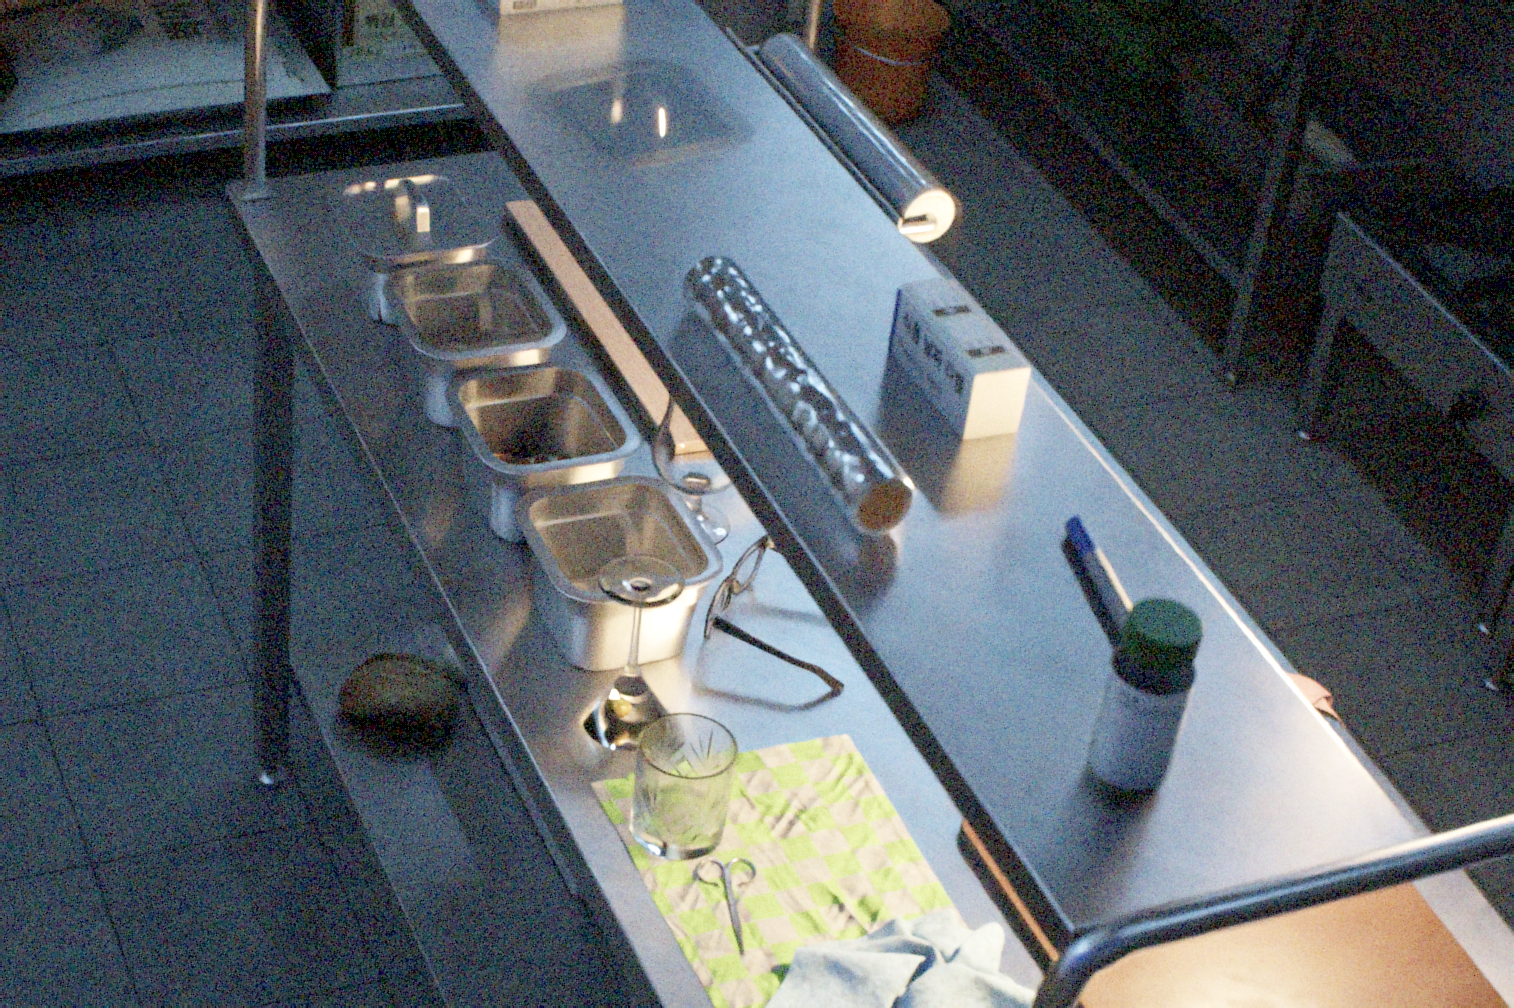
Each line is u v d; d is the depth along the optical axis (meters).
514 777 3.349
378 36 4.804
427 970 3.121
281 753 3.593
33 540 4.003
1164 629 1.594
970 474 1.921
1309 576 4.164
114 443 4.207
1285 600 4.110
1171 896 1.597
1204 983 2.189
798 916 2.238
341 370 2.815
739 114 2.317
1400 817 1.667
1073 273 4.823
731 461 1.932
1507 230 4.033
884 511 1.845
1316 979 2.200
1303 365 4.647
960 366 1.934
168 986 3.331
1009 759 1.684
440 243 2.831
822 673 2.456
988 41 5.126
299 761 3.668
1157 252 4.910
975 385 1.923
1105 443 4.405
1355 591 4.143
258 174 3.067
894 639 1.769
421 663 3.411
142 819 3.558
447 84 4.886
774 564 2.609
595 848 2.286
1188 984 2.187
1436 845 1.631
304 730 3.718
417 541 2.597
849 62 5.147
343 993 3.344
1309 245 4.575
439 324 2.823
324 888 3.484
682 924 2.222
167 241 4.685
